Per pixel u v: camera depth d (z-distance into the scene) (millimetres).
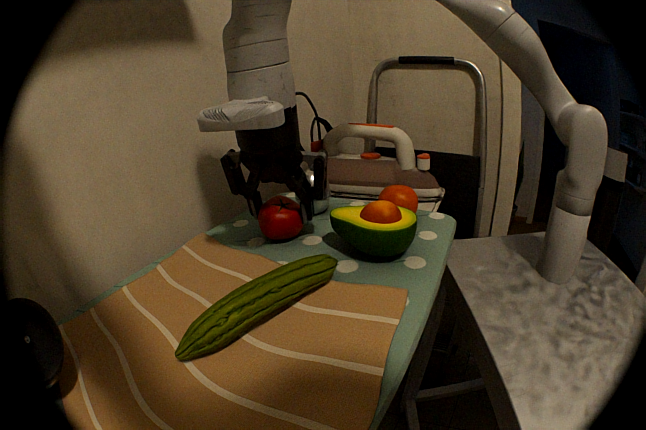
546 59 291
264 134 282
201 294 282
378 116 914
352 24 814
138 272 321
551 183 3346
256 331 234
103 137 283
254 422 146
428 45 730
